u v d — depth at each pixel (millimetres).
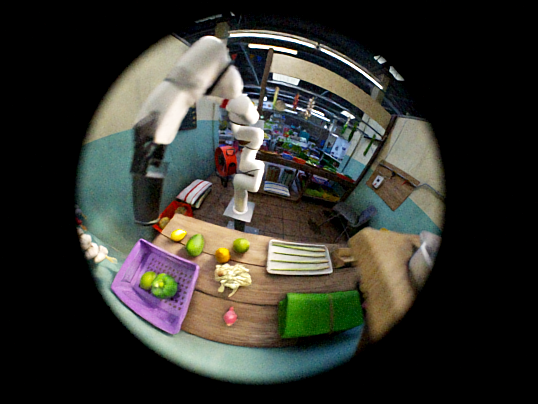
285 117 5296
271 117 5409
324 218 1789
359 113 4466
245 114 307
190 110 979
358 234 60
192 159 1448
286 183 2233
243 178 574
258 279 311
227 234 434
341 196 1929
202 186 1470
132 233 573
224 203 1630
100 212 262
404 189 607
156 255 263
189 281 247
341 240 1414
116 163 360
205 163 1893
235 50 2225
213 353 79
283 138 4698
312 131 5575
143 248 230
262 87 831
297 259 391
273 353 106
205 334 133
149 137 92
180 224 407
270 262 368
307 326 140
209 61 80
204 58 72
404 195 604
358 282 279
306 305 188
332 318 144
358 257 53
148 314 90
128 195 526
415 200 455
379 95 705
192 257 316
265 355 98
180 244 338
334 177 1470
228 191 1888
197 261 311
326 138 5664
